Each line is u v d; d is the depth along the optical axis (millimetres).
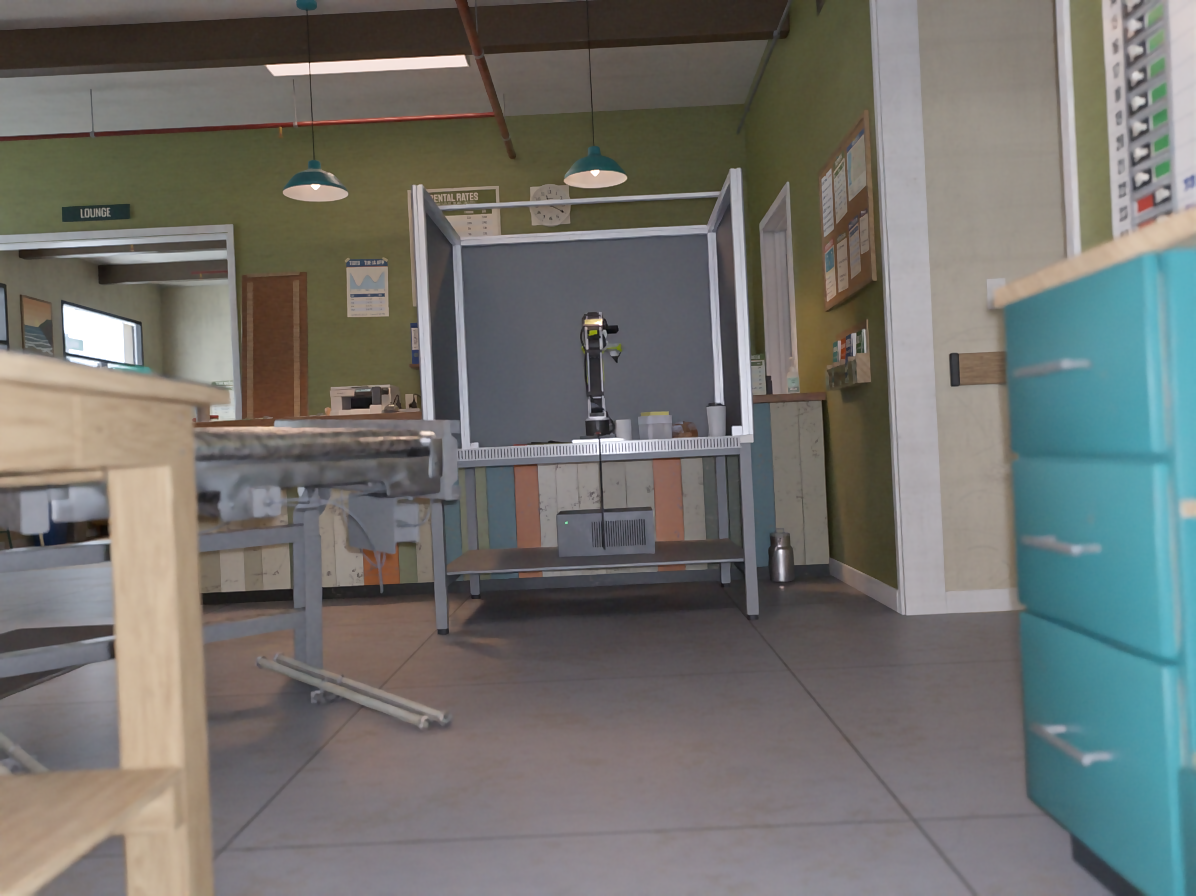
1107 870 1471
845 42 4345
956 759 2101
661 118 7361
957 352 3845
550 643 3604
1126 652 1254
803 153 5331
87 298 11642
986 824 1744
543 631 3857
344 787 2108
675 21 5551
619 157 7363
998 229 3845
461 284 4858
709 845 1708
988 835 1696
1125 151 2061
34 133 7281
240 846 1807
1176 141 1880
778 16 5545
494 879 1613
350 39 5568
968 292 3845
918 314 3835
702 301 4882
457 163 7375
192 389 1417
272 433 2243
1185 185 1857
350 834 1839
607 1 5555
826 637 3474
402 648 3646
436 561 3905
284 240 7385
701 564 5080
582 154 7366
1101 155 2192
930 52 3850
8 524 1928
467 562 4271
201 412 5165
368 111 7142
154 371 13270
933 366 3834
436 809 1948
